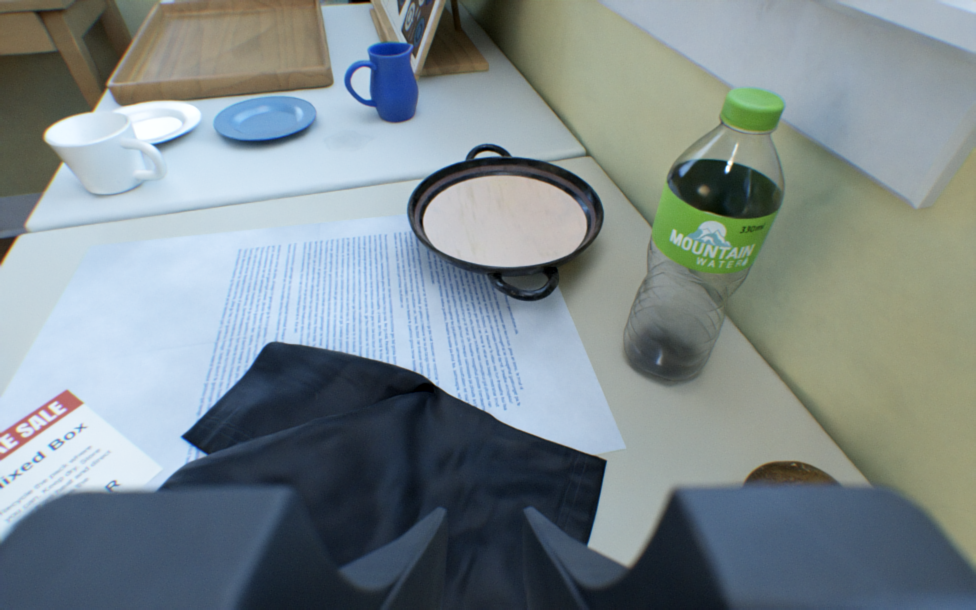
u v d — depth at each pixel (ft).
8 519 0.984
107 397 1.189
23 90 4.709
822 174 1.083
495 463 1.081
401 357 1.292
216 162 1.962
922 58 0.811
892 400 1.026
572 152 2.092
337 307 1.414
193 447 1.103
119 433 1.120
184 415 1.159
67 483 1.037
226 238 1.624
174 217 1.703
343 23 3.200
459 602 0.893
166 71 2.525
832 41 0.952
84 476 1.048
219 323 1.362
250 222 1.691
